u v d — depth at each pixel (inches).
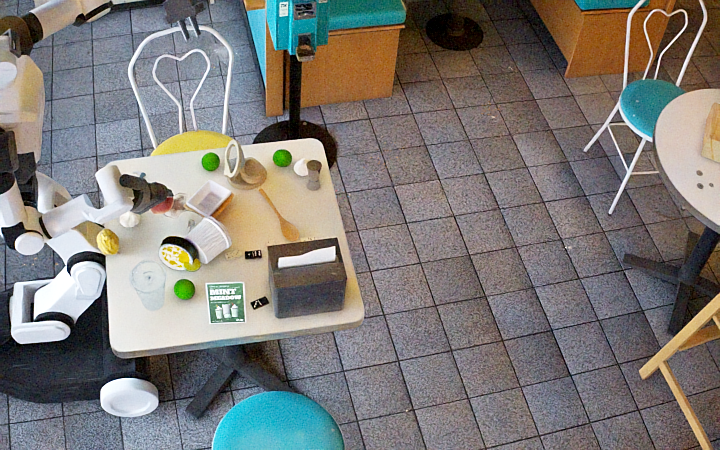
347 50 147.60
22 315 108.47
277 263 90.78
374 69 152.67
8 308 108.50
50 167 141.74
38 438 111.09
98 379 110.61
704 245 127.72
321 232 100.36
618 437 119.08
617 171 152.27
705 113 119.98
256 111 153.86
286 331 91.66
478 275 135.29
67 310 108.73
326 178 105.62
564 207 145.71
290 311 91.63
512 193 146.67
